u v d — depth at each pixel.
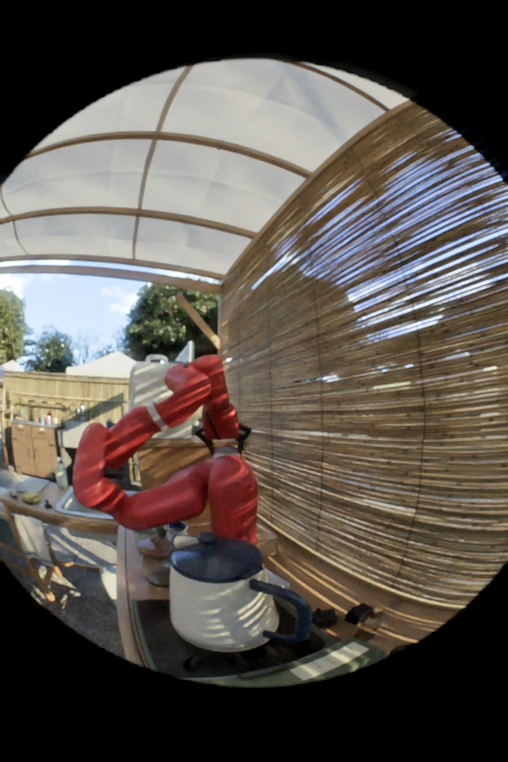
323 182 0.620
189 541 0.302
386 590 0.332
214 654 0.159
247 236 1.142
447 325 0.335
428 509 0.329
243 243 1.231
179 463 0.941
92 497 0.388
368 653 0.107
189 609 0.185
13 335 13.452
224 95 0.353
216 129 0.524
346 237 0.557
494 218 0.184
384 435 0.462
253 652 0.171
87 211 0.813
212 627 0.171
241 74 0.249
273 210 0.952
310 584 0.446
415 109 0.186
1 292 11.804
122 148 0.520
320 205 0.643
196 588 0.194
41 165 0.380
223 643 0.159
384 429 0.463
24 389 2.932
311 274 0.699
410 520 0.359
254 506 0.472
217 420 0.726
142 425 0.554
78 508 0.965
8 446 2.582
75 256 1.187
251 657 0.157
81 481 0.399
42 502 0.704
